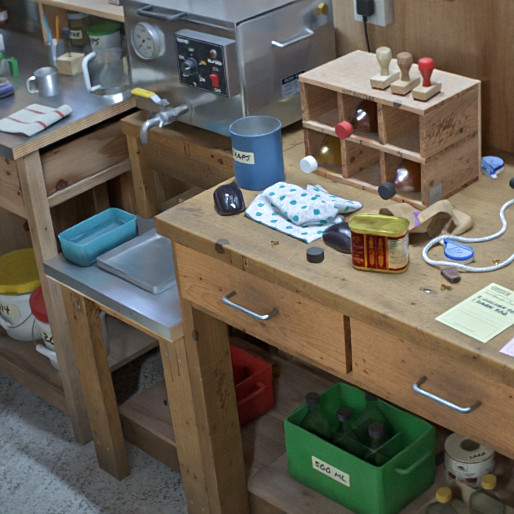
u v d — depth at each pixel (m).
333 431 2.664
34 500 2.919
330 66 2.306
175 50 2.486
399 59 2.123
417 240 2.096
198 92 2.491
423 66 2.089
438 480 2.642
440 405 1.909
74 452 3.082
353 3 2.525
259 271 2.091
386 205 2.223
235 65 2.352
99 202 3.557
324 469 2.580
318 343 2.077
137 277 2.579
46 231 2.788
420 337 1.857
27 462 3.057
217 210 2.263
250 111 2.416
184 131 2.613
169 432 2.886
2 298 3.207
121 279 2.583
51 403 3.140
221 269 2.195
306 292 2.020
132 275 2.588
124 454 2.942
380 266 2.002
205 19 2.364
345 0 2.538
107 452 2.940
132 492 2.923
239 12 2.362
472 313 1.871
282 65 2.441
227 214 2.237
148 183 2.785
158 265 2.617
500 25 2.264
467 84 2.171
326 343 2.060
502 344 1.791
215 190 2.271
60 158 2.804
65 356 2.958
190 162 2.630
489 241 2.072
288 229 2.166
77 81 2.965
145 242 2.716
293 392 2.990
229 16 2.344
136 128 2.680
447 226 2.087
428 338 1.844
